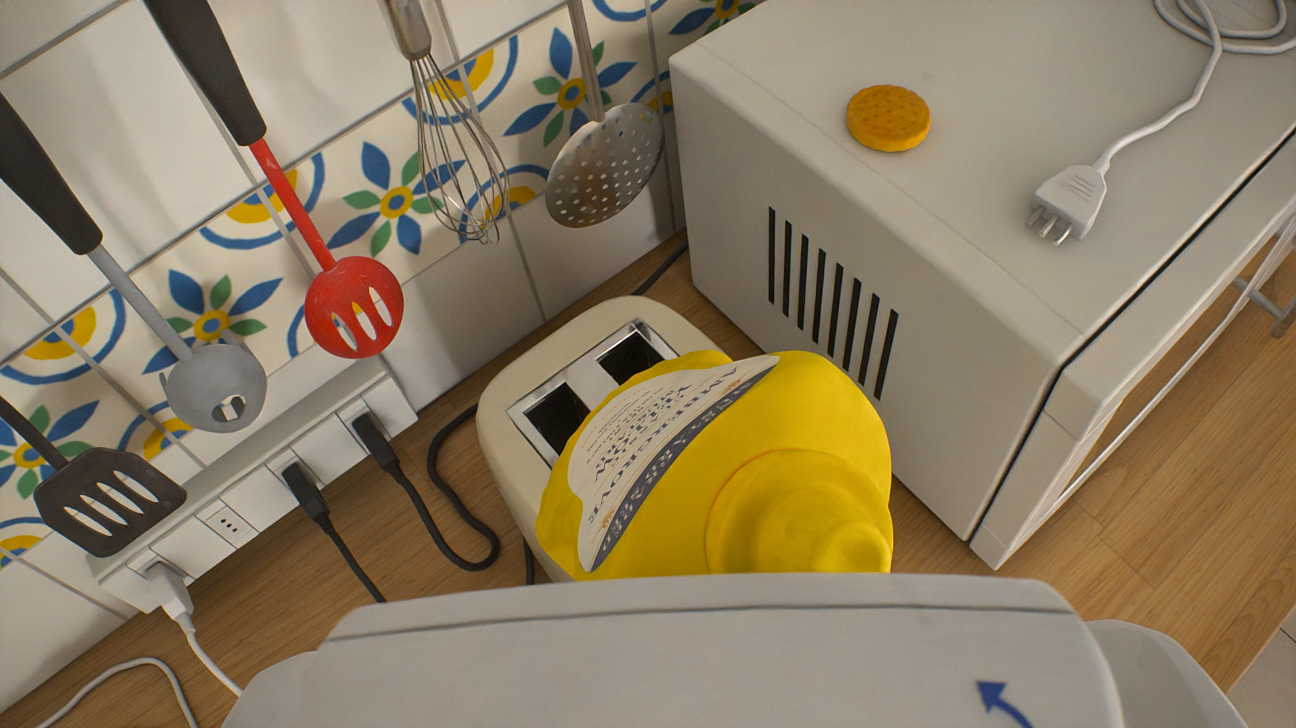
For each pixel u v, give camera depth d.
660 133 0.657
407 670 0.065
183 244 0.527
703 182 0.675
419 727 0.062
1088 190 0.492
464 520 0.737
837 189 0.533
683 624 0.066
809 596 0.069
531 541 0.605
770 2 0.626
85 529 0.527
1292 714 1.308
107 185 0.469
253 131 0.442
